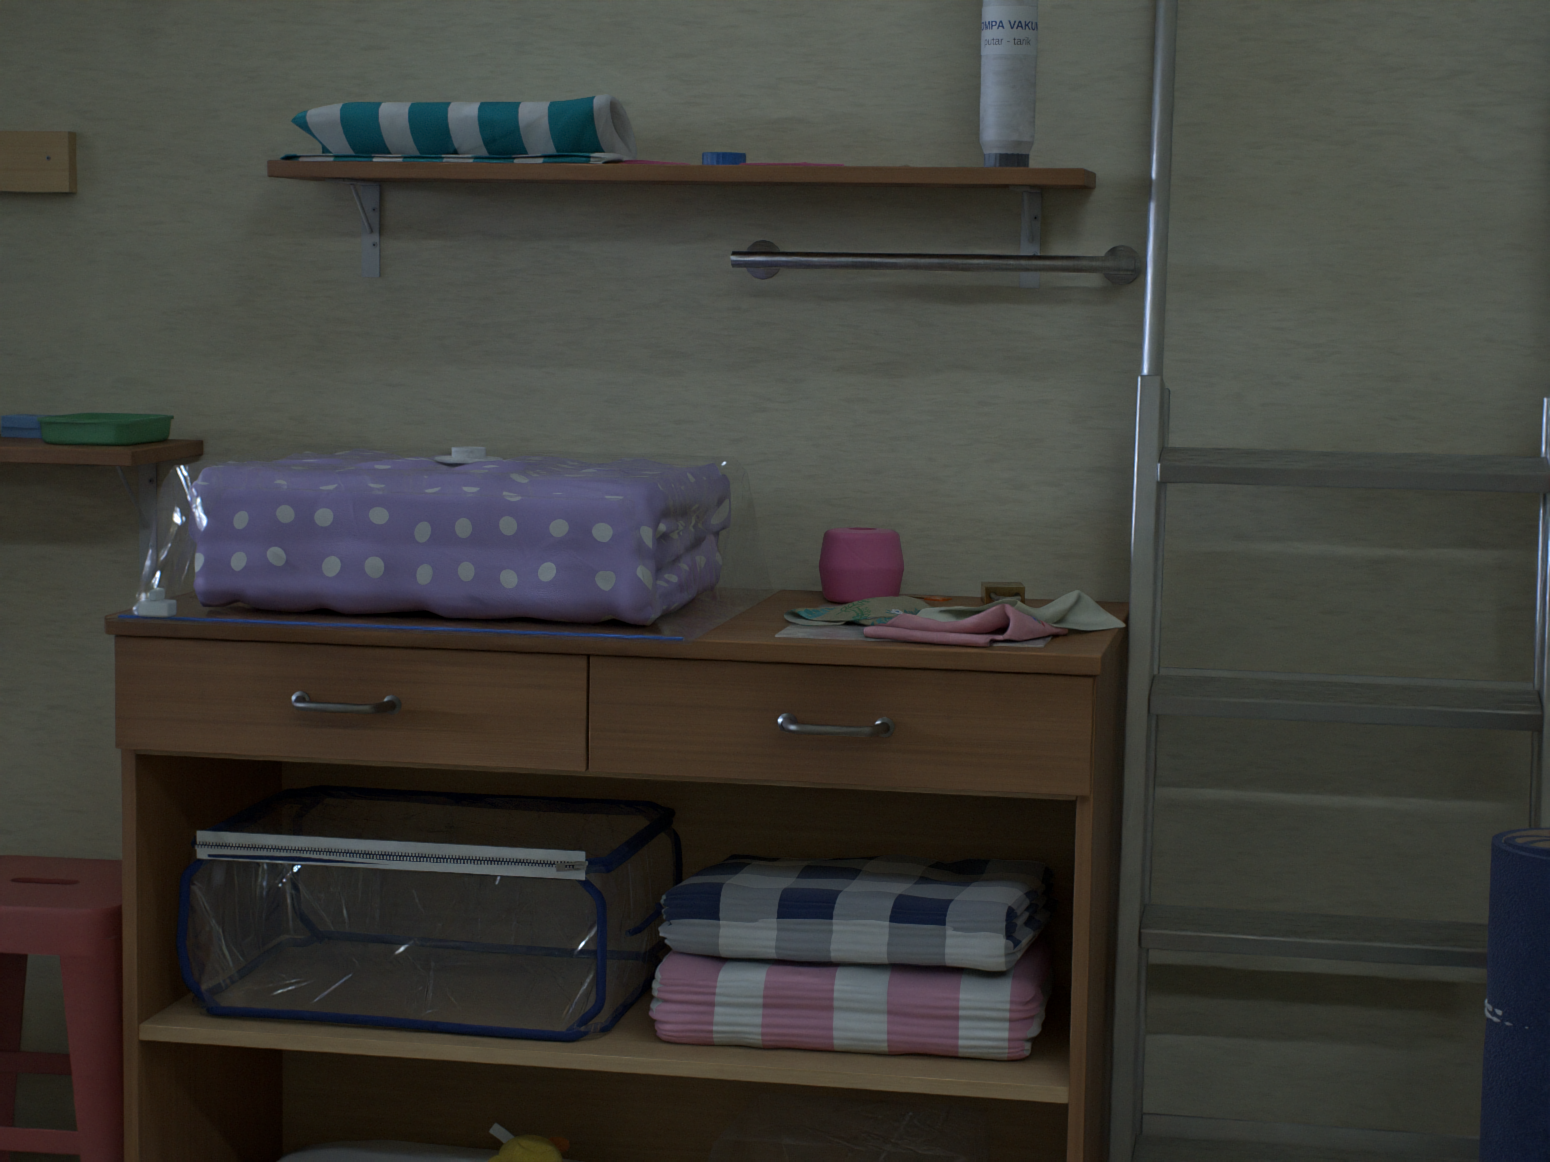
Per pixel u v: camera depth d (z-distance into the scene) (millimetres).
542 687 2897
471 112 3194
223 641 2956
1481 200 3119
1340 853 3222
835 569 3147
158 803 3071
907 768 2835
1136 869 3062
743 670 2856
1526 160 3106
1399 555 3175
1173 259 3188
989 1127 3312
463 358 3353
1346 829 3218
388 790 3361
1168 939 3045
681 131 3277
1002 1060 2954
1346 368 3165
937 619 2929
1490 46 3101
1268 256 3168
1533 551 3148
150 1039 3042
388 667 2925
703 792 3335
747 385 3293
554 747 2901
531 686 2899
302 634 2931
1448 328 3140
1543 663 3009
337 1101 3461
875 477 3276
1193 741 3240
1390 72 3123
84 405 3448
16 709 3506
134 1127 3051
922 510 3270
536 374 3339
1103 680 2899
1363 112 3133
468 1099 3429
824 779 2852
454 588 2920
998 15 3089
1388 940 3008
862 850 3306
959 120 3216
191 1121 3195
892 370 3260
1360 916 3068
